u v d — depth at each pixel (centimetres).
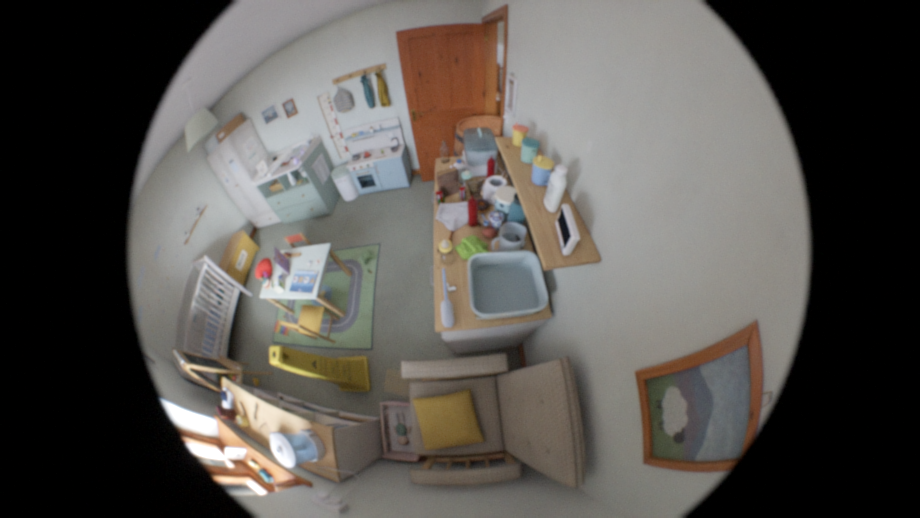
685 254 24.6
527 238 113.1
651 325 33.3
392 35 132.3
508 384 92.1
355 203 263.7
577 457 39.7
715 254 17.5
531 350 129.5
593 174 52.3
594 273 58.0
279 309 173.8
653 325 32.6
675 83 15.9
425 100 188.9
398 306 181.5
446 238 114.5
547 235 58.4
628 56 23.2
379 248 218.1
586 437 50.8
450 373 94.6
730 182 12.4
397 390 139.4
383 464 85.7
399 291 190.0
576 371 67.6
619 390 40.6
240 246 184.2
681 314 24.9
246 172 163.8
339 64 143.7
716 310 16.5
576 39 36.2
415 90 176.8
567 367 59.4
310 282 138.8
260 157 186.1
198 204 112.4
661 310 30.7
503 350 158.1
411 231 230.5
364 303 182.4
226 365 83.2
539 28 51.3
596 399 51.0
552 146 74.7
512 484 60.5
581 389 61.9
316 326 140.1
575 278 70.6
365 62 151.8
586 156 53.8
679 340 24.3
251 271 203.1
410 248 217.5
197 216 108.8
